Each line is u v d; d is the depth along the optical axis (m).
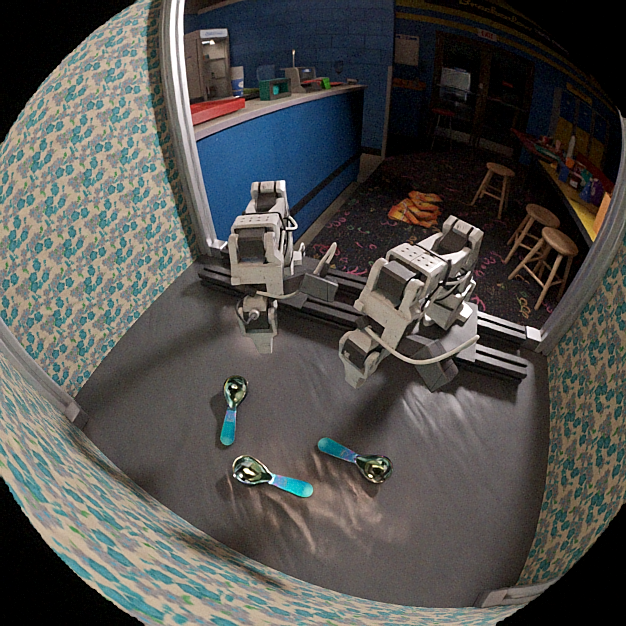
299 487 0.390
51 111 0.230
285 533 0.348
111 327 0.555
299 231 1.899
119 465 0.394
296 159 1.538
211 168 0.980
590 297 0.405
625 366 0.252
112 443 0.420
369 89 2.830
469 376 0.527
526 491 0.357
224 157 1.019
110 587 0.050
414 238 2.106
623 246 0.295
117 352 0.560
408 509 0.369
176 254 0.700
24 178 0.248
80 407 0.456
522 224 1.887
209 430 0.459
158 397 0.495
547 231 1.470
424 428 0.462
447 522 0.347
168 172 0.578
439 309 0.497
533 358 0.547
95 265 0.475
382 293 0.298
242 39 2.725
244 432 0.460
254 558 0.317
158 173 0.552
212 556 0.234
